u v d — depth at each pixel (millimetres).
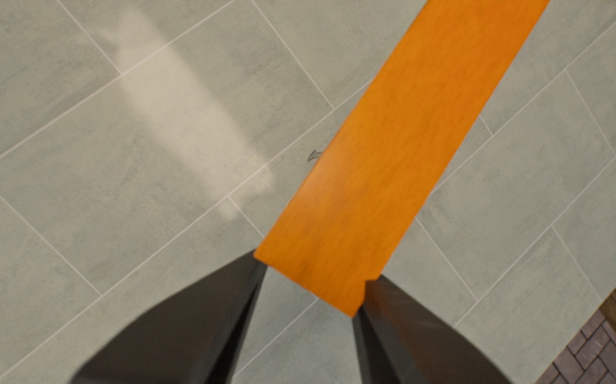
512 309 300
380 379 85
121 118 218
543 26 303
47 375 211
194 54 229
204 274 233
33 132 206
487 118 290
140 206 222
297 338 251
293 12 245
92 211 215
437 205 279
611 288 330
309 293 253
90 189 215
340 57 255
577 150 316
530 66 300
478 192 289
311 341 254
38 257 208
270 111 242
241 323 93
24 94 205
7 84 202
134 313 222
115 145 218
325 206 92
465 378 57
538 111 303
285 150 246
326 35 252
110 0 215
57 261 211
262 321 244
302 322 252
